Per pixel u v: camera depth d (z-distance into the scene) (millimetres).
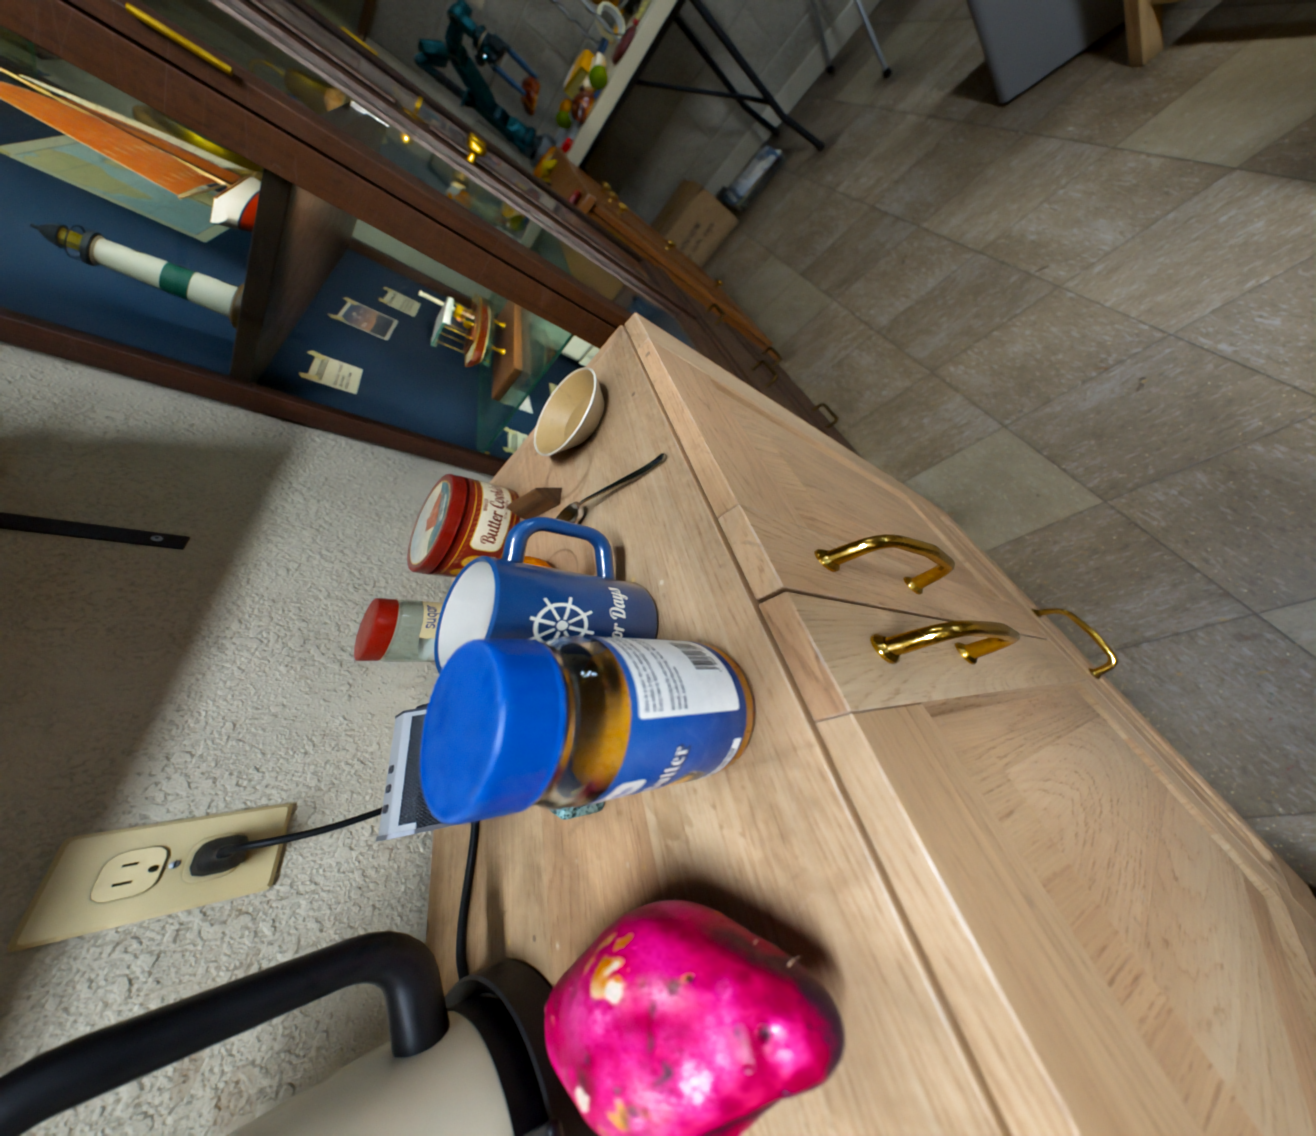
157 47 320
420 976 221
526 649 152
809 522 323
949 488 1043
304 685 428
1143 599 759
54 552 384
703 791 204
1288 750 615
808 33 1828
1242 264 792
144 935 288
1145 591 761
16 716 315
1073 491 872
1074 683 508
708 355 778
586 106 1527
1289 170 784
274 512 522
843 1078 137
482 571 247
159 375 518
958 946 128
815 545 277
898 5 1693
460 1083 194
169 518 454
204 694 381
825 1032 118
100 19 305
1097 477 852
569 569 360
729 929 147
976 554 788
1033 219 1085
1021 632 515
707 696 176
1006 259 1104
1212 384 775
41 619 354
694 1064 118
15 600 352
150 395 527
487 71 1743
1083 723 399
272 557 488
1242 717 651
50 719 323
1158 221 901
